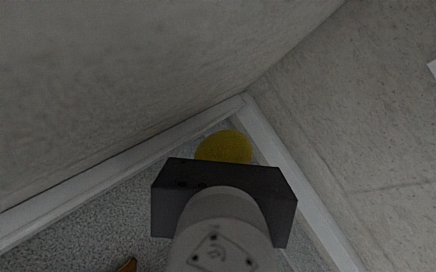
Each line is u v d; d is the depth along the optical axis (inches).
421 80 9.53
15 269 11.92
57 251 13.03
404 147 11.09
